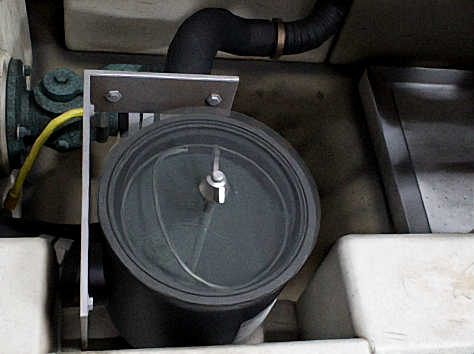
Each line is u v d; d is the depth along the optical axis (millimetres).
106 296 539
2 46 764
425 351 492
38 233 631
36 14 1105
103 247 499
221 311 446
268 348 468
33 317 447
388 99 1151
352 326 501
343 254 527
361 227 1001
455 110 1162
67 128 716
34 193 925
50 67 1051
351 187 1038
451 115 1154
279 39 800
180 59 608
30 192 924
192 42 625
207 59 625
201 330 485
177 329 486
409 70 1149
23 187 926
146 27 1040
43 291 460
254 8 1032
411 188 1054
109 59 1083
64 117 637
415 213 1029
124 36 1051
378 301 505
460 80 1189
